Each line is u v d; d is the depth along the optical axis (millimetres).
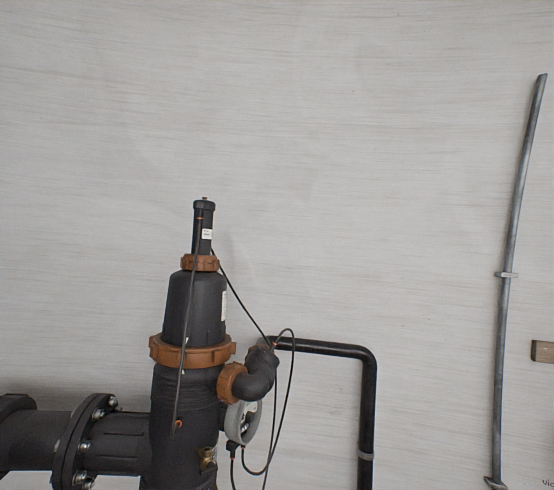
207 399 932
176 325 917
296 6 1321
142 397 1401
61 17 1361
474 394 1342
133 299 1389
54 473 911
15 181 1391
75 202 1384
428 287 1334
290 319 1363
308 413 1373
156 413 932
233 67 1338
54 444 960
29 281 1403
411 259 1333
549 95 1295
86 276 1393
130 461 948
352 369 1359
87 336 1402
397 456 1363
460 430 1349
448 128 1311
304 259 1352
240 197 1354
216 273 969
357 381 1360
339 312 1353
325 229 1344
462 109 1307
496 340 1331
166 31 1345
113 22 1353
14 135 1385
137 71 1355
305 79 1327
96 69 1362
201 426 927
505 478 1348
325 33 1319
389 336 1348
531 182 1307
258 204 1352
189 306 855
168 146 1360
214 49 1339
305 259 1351
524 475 1345
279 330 1366
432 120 1313
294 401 1374
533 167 1305
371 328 1350
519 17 1292
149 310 1387
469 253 1324
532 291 1320
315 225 1345
